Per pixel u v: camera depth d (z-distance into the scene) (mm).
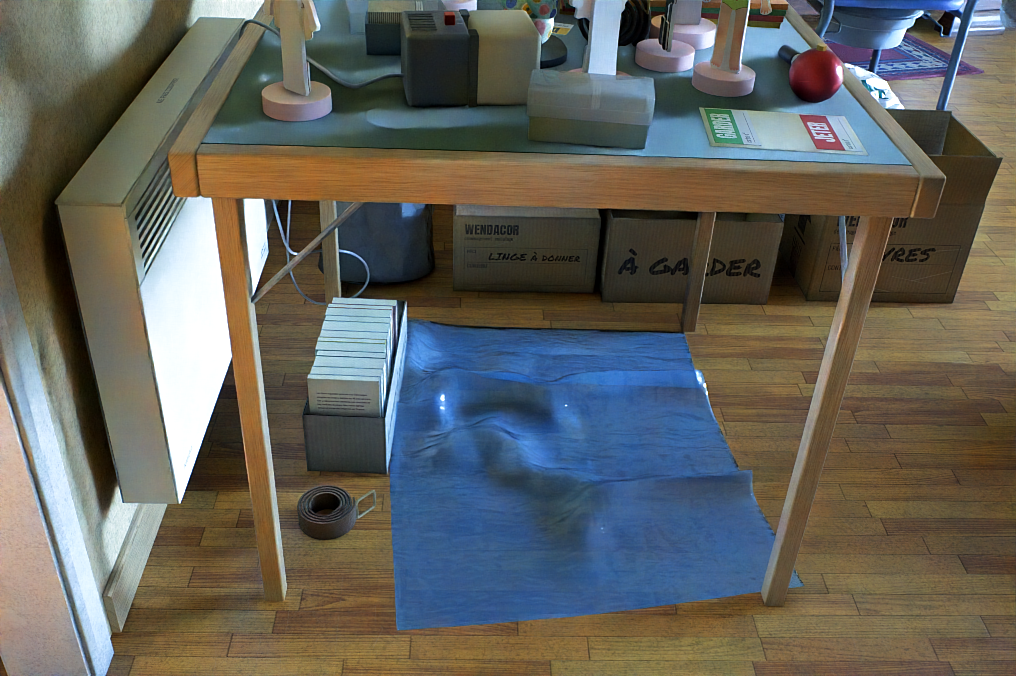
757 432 1779
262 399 1228
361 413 1588
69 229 1097
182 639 1352
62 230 1098
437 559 1494
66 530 1159
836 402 1241
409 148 1039
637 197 1045
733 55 1210
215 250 1484
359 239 2080
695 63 1306
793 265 2235
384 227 2067
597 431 1761
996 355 2018
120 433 1257
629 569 1494
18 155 1039
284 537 1517
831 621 1428
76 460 1217
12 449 1062
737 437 1765
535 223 2047
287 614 1396
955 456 1747
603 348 1976
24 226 1058
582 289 2139
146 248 1171
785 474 1688
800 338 2038
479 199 1041
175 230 1276
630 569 1494
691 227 2030
